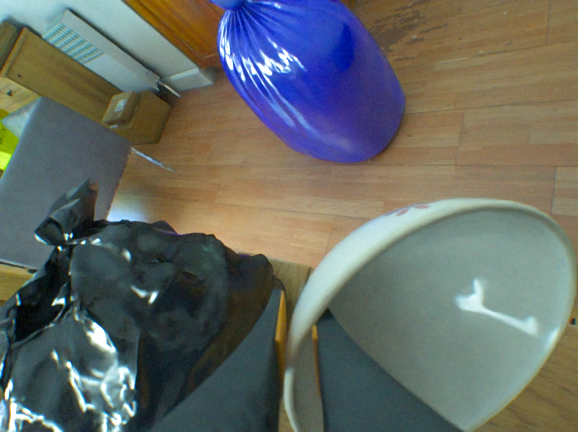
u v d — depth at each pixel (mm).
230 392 75
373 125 1050
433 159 1062
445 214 102
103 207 1593
